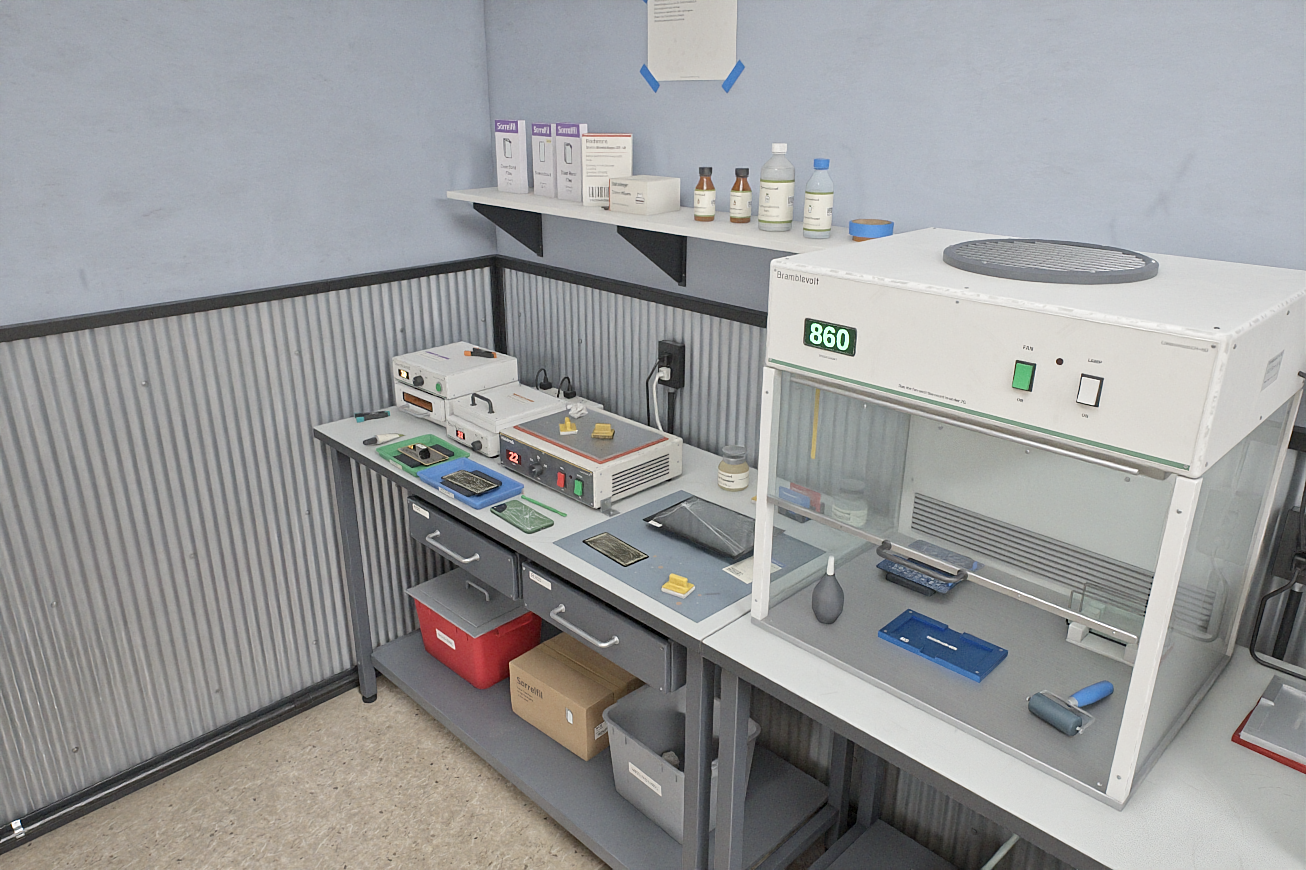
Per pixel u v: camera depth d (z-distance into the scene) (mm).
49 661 2247
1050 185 1647
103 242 2118
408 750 2626
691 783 1737
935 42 1732
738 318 2200
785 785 2264
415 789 2482
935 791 2145
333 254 2512
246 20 2212
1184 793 1238
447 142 2669
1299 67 1359
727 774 1654
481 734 2435
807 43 1925
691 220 2051
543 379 2717
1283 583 1524
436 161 2660
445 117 2645
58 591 2226
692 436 2431
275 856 2271
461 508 2046
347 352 2596
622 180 2145
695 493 2122
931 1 1718
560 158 2365
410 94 2552
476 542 2063
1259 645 1569
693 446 2439
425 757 2599
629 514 2011
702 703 1663
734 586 1727
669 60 2199
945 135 1761
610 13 2299
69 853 2282
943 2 1703
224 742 2591
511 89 2644
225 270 2322
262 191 2337
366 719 2752
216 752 2613
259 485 2510
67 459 2160
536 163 2460
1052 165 1636
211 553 2469
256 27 2231
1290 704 1386
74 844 2308
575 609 1845
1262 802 1225
